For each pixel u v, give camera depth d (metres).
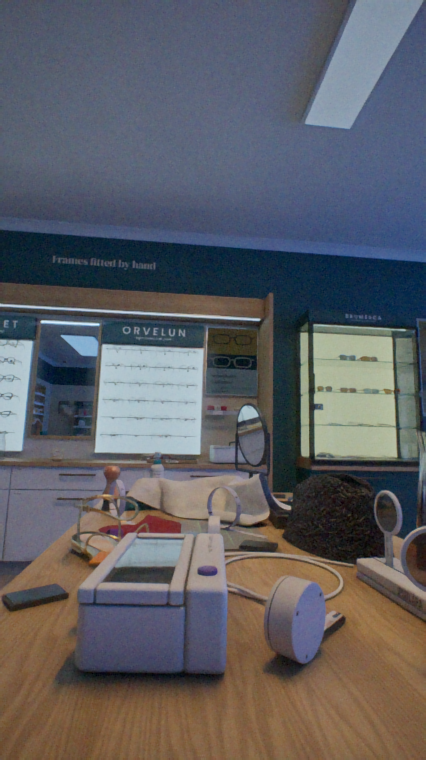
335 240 3.578
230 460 2.941
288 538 0.747
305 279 3.628
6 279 3.321
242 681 0.313
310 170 2.657
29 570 0.555
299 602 0.337
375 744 0.251
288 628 0.328
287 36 1.778
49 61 1.924
